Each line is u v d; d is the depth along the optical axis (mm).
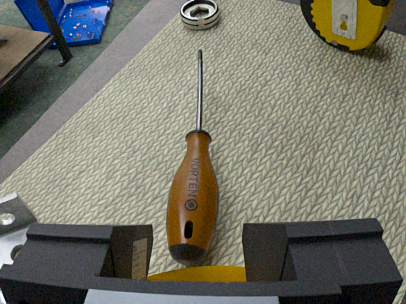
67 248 93
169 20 375
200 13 352
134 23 400
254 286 58
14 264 93
